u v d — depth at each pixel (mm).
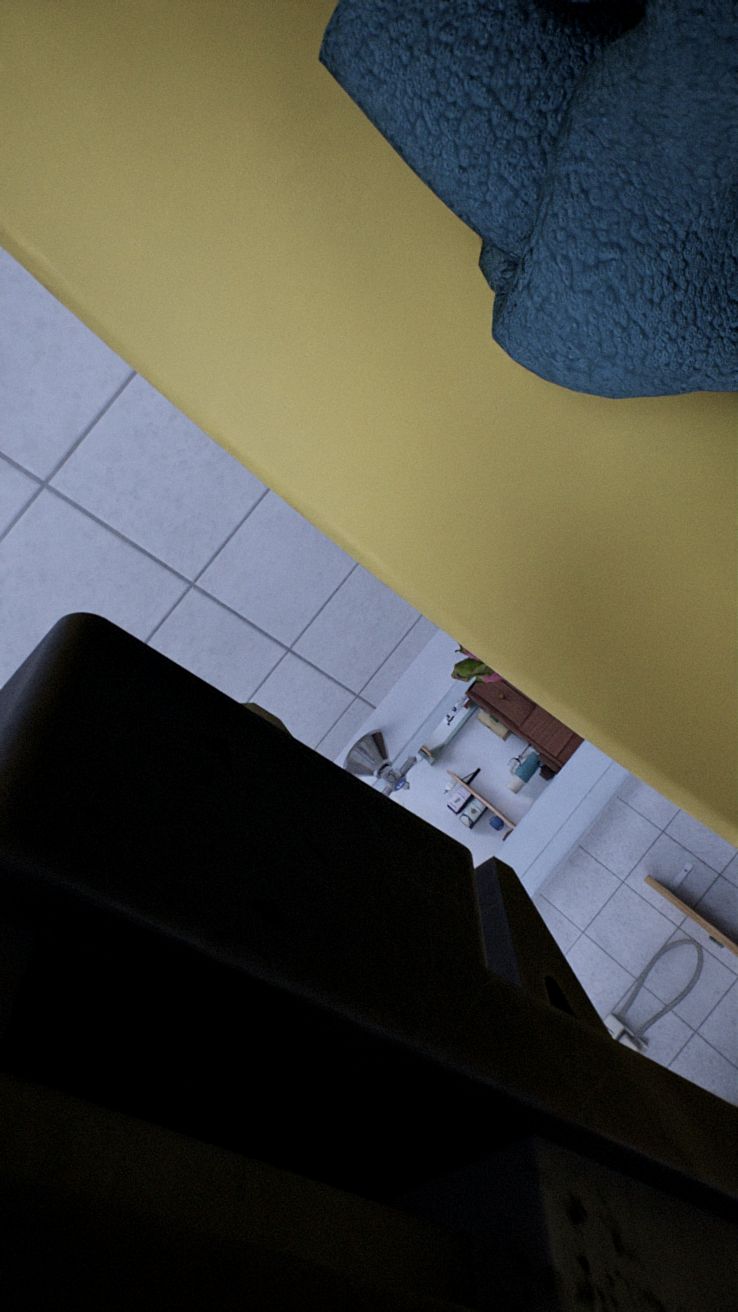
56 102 164
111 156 176
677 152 128
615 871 1928
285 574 683
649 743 221
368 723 922
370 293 217
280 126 188
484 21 136
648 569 225
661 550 223
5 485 470
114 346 209
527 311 150
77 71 161
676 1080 56
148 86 170
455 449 234
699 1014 1765
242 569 644
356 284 215
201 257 200
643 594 225
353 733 910
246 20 170
